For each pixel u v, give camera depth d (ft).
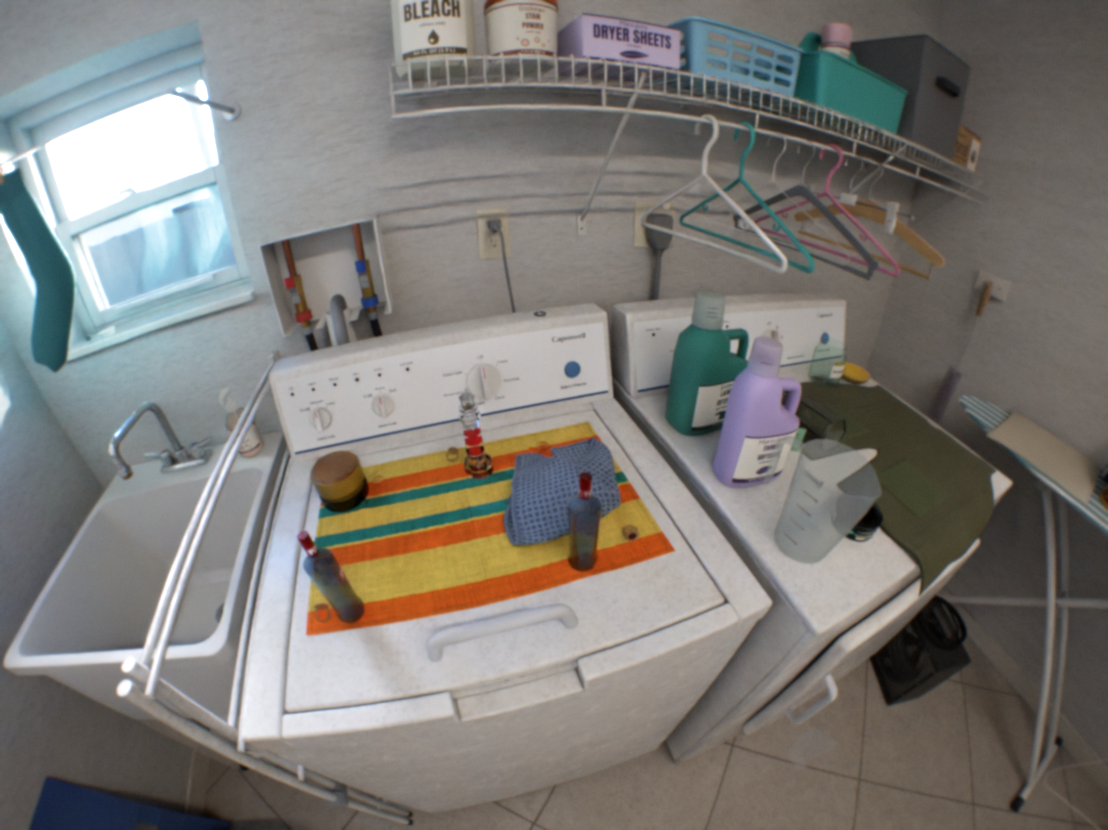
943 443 2.333
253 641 1.427
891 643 3.665
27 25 0.852
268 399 2.933
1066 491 1.925
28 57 0.956
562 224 2.912
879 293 4.318
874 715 3.182
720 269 3.505
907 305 4.153
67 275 1.316
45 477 2.023
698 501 2.295
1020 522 3.003
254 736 1.096
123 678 1.516
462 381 2.616
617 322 2.880
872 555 1.687
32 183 1.525
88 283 2.124
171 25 1.282
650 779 3.100
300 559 1.819
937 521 1.757
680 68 1.828
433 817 2.818
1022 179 2.288
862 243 3.785
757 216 3.282
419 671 1.398
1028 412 2.836
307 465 2.416
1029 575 2.869
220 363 2.630
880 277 4.168
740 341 2.448
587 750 2.312
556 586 1.723
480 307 3.106
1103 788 1.569
